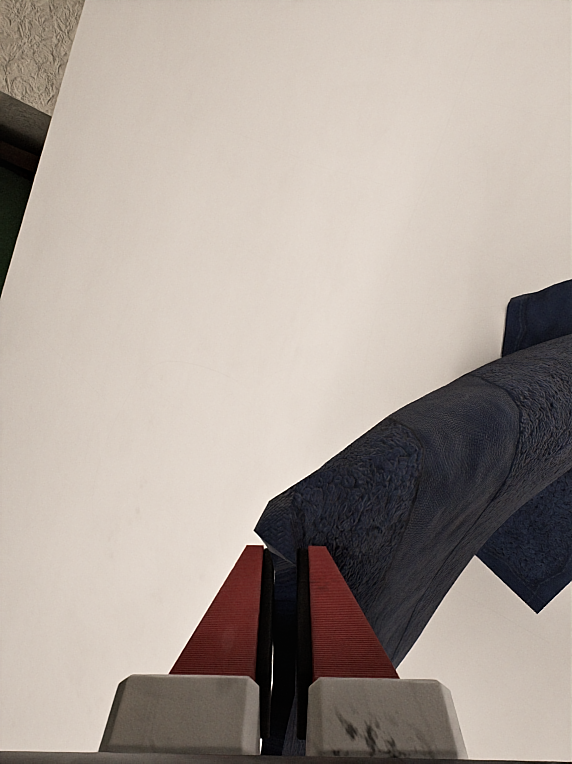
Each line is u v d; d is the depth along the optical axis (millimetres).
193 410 426
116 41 524
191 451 424
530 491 183
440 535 152
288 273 384
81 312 521
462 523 159
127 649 447
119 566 461
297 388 372
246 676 76
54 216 561
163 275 459
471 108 318
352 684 74
